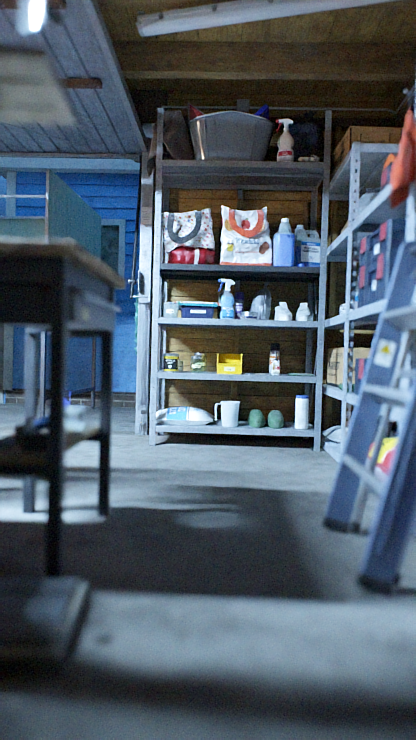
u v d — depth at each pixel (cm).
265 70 287.0
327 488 216.7
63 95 97.1
